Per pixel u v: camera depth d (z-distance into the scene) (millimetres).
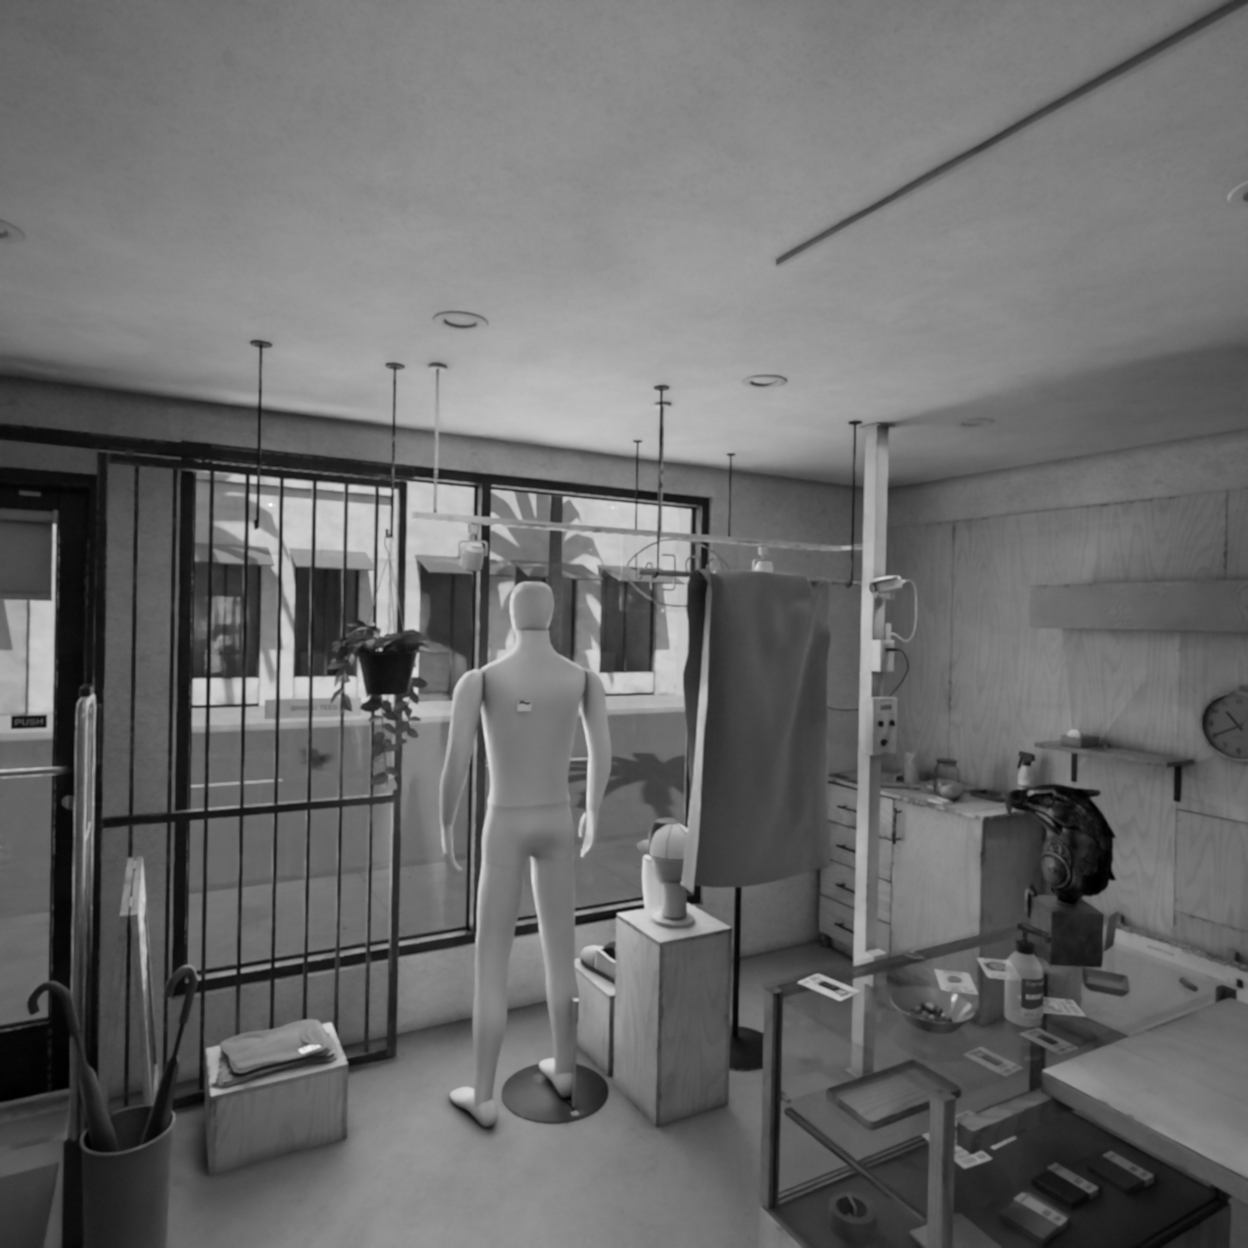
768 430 3224
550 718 2812
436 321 2090
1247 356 2238
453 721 2726
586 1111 2841
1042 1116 1389
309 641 3007
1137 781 3262
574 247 1664
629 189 1434
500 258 1722
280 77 1153
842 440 3373
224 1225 2288
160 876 2935
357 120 1250
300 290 1917
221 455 2831
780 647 2885
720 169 1365
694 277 1797
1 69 1148
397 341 2262
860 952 3106
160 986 2940
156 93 1195
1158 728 3196
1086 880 1812
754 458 3785
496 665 2775
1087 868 1808
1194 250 1620
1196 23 1012
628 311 2005
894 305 1932
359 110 1225
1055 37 1043
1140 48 1060
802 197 1449
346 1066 2675
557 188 1436
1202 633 3066
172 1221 2299
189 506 2987
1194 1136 1242
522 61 1109
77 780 2174
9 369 2608
